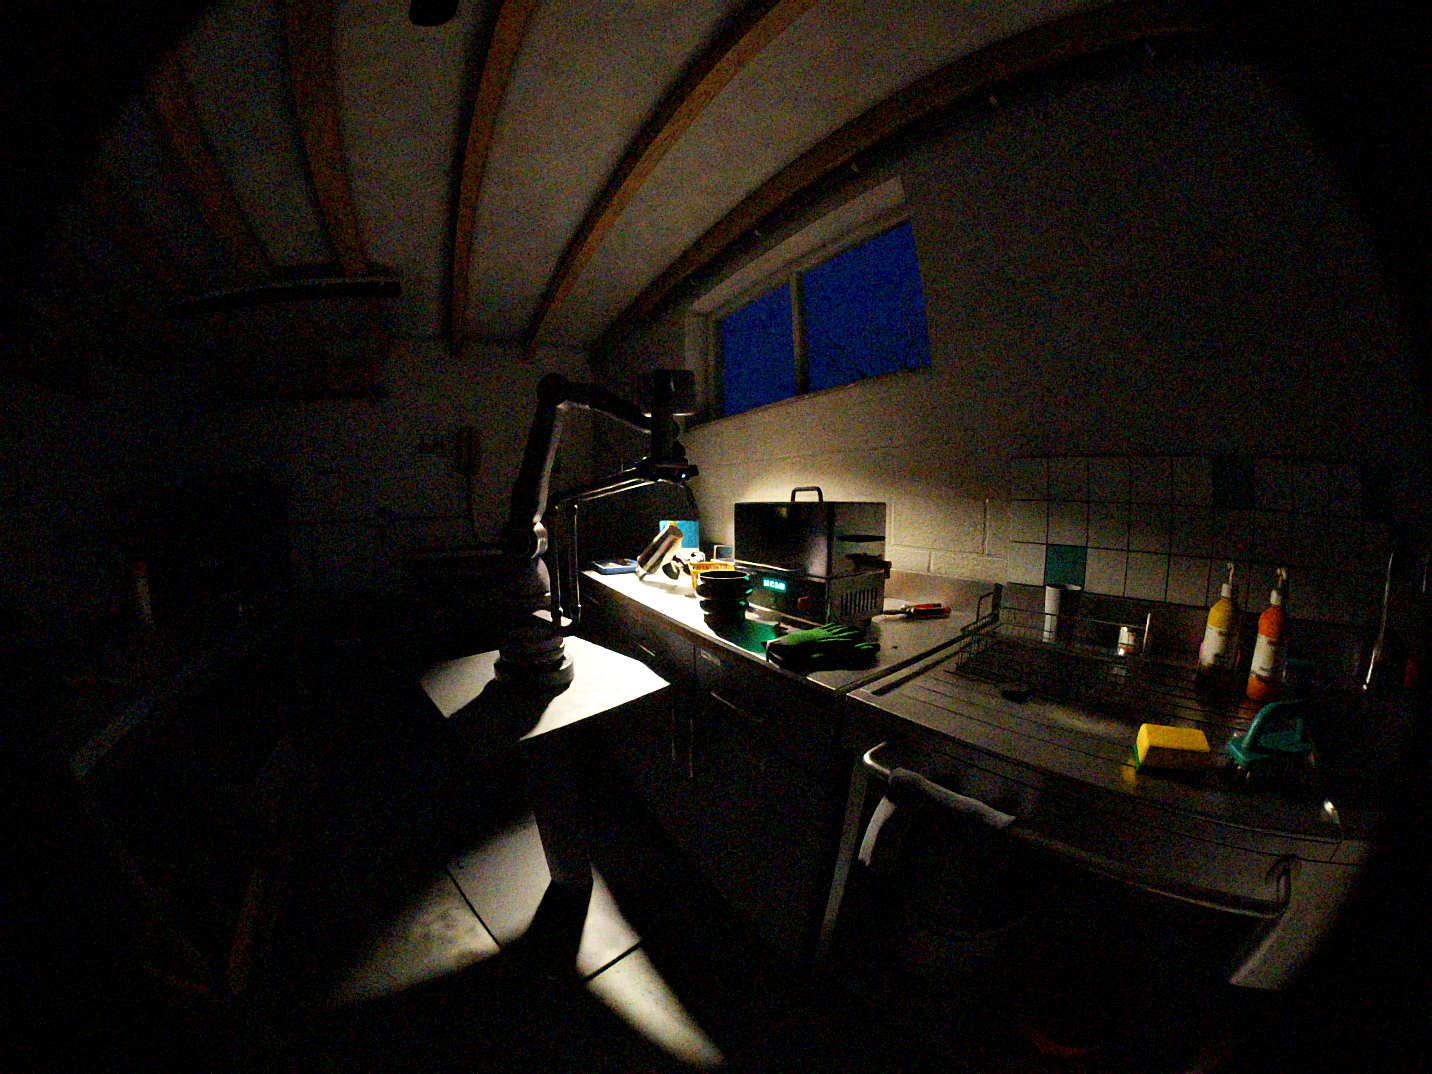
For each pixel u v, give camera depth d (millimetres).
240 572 1698
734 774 888
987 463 939
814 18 586
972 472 978
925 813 393
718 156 1273
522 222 1602
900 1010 454
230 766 774
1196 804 183
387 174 1013
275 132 503
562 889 1018
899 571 1167
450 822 1254
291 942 458
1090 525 717
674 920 949
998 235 792
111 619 856
